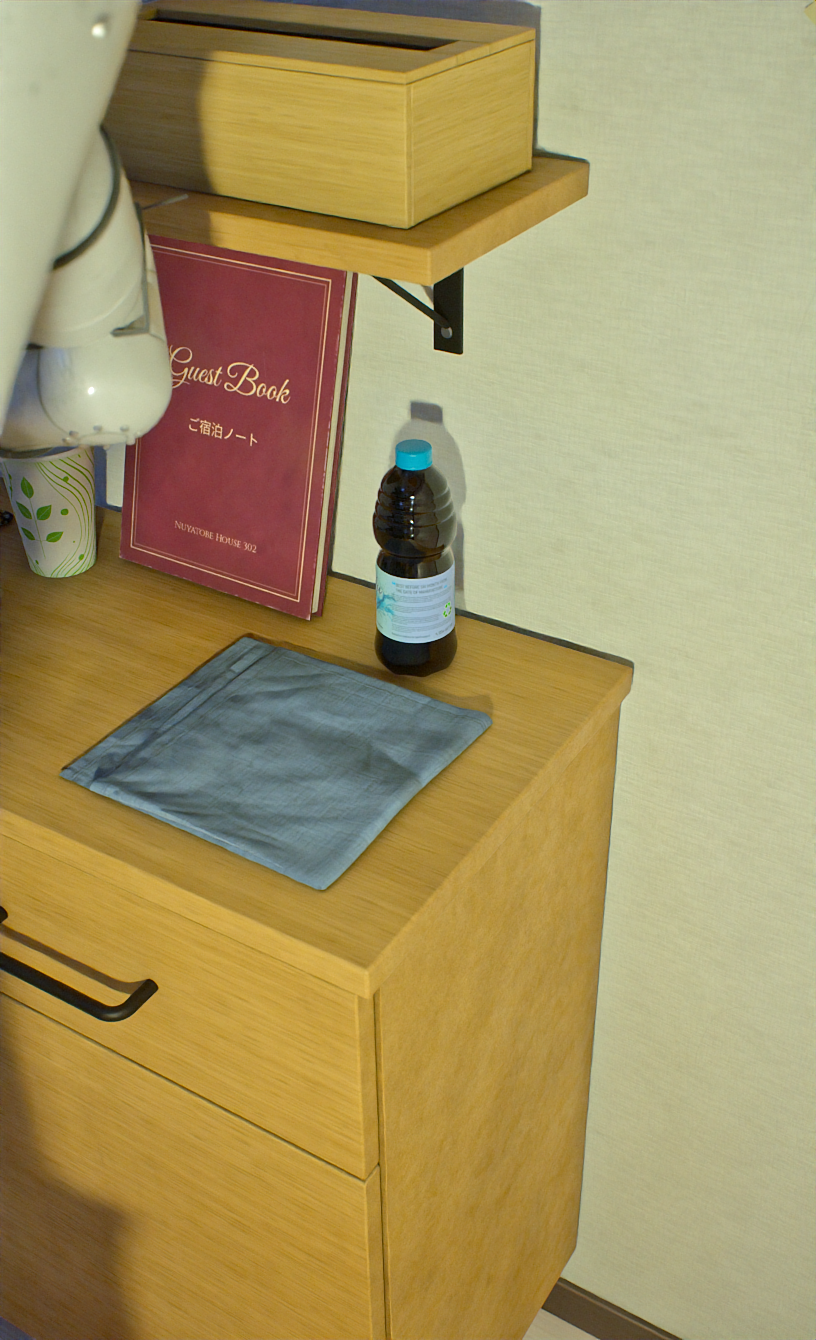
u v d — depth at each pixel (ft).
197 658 3.504
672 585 3.320
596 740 3.437
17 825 3.034
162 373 2.171
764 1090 3.934
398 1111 3.026
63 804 3.055
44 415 2.138
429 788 3.074
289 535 3.577
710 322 2.966
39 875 3.109
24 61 1.113
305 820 2.970
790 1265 4.217
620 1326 4.760
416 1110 3.112
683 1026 3.982
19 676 3.456
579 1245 4.718
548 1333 4.889
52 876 3.083
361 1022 2.764
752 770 3.448
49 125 1.166
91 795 3.078
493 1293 4.005
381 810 2.964
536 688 3.371
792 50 2.630
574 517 3.374
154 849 2.931
